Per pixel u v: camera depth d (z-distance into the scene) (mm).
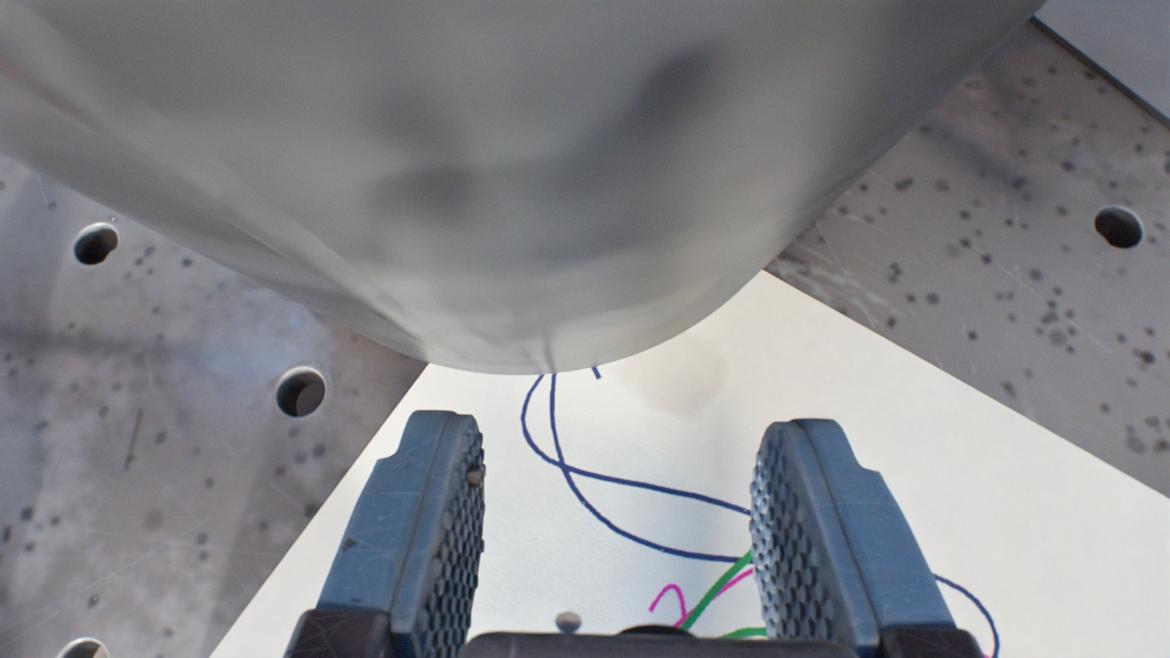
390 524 97
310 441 217
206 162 66
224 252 109
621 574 200
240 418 220
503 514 207
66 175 83
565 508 207
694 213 95
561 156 68
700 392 217
